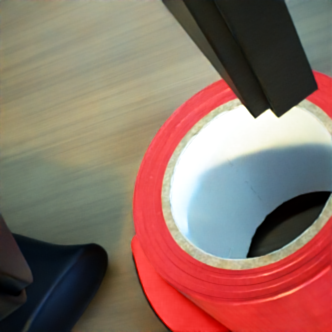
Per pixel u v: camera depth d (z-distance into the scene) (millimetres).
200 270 166
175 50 278
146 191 182
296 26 259
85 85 290
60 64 302
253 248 228
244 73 72
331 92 172
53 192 273
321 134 180
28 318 226
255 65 69
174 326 217
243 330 179
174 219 175
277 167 205
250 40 66
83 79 292
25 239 242
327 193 226
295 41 70
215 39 65
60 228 264
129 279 242
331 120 169
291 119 183
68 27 310
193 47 275
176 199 181
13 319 228
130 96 278
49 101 295
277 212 230
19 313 227
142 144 265
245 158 198
